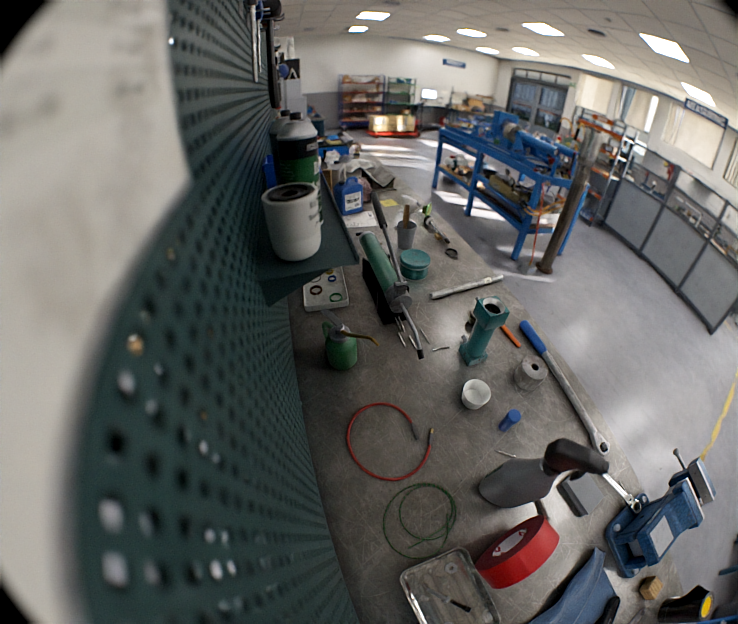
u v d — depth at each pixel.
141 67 0.057
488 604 0.304
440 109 7.783
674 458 1.180
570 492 0.446
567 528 0.402
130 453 0.059
